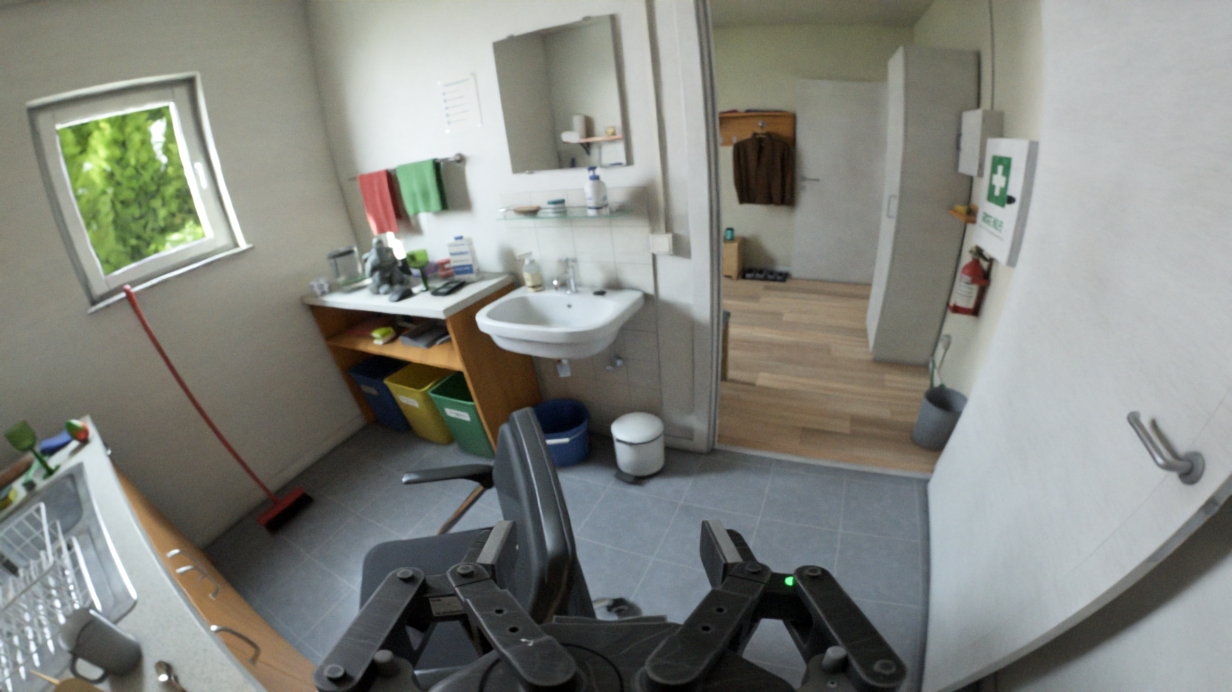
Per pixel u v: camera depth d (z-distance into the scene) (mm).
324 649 1005
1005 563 708
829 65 2826
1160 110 323
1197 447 282
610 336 1385
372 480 1804
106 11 588
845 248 3513
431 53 1295
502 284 1663
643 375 1752
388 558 888
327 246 1869
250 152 1387
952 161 1679
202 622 371
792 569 1266
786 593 116
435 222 1743
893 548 1264
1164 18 225
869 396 2113
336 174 1813
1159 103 320
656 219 1375
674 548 1411
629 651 89
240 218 1435
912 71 1520
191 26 918
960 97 1489
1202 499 247
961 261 1897
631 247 1459
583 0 1028
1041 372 795
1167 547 287
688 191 1271
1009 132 1221
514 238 1623
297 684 539
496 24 1157
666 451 1899
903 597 1078
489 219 1628
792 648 999
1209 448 259
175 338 1263
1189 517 260
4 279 612
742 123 3386
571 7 1053
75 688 90
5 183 537
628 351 1714
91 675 215
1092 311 601
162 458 1217
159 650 296
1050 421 712
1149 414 398
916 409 1959
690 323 1545
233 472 1522
